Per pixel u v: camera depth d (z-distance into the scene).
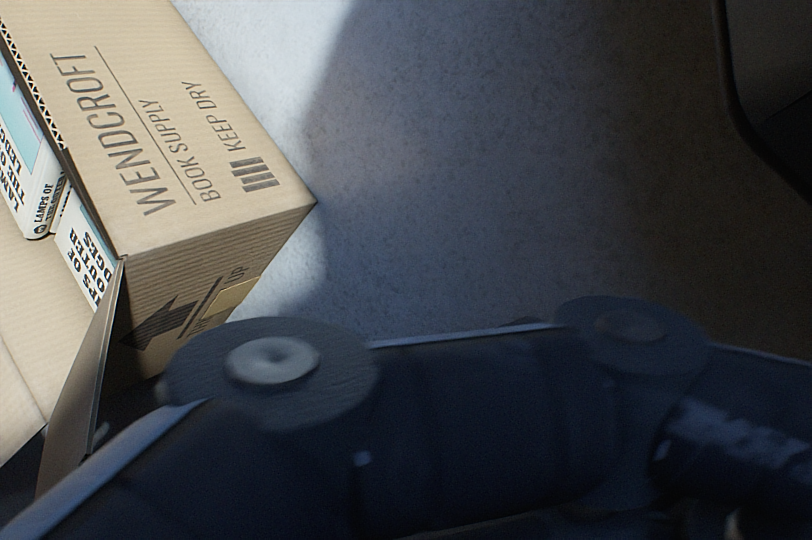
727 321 0.355
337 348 0.053
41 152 0.532
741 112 0.168
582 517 0.066
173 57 0.505
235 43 0.520
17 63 0.260
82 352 0.412
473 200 0.433
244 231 0.463
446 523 0.052
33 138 0.535
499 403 0.050
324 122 0.488
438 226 0.455
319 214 0.517
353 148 0.479
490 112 0.408
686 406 0.053
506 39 0.387
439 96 0.425
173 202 0.418
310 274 0.541
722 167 0.334
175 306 0.498
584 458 0.052
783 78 0.137
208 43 0.539
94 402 0.313
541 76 0.381
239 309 0.610
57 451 0.403
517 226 0.419
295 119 0.504
